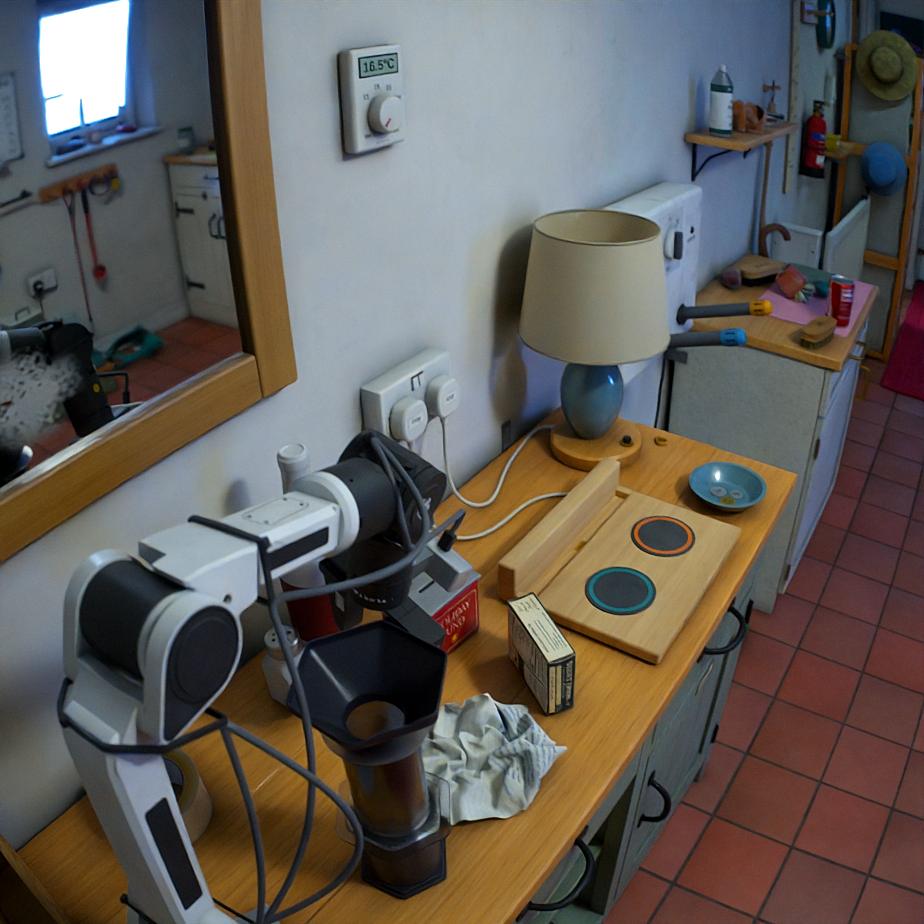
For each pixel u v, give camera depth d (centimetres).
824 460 206.0
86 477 66.8
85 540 71.2
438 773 79.2
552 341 114.1
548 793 77.6
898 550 229.8
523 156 115.2
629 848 119.9
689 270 162.5
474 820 75.0
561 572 104.1
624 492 118.9
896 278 321.2
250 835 72.8
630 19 129.7
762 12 191.7
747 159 209.1
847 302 176.3
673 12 143.7
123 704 38.1
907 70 268.4
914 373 334.5
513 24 102.2
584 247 106.2
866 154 299.5
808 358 170.2
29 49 48.5
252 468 88.8
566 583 102.2
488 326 121.6
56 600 69.6
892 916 128.4
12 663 66.2
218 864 69.4
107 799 39.0
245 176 71.7
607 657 93.7
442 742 79.7
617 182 143.9
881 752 166.3
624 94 136.1
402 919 65.2
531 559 101.4
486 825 74.4
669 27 144.0
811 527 222.6
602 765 80.3
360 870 69.9
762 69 202.6
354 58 78.1
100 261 62.7
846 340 175.3
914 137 283.5
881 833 147.0
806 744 171.6
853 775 161.9
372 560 64.2
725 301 194.5
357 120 82.0
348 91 80.1
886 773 160.8
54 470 63.6
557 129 120.8
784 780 163.6
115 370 67.8
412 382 103.5
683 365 192.1
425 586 92.5
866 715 176.7
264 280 78.5
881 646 196.0
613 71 130.2
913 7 344.4
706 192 186.5
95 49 53.8
